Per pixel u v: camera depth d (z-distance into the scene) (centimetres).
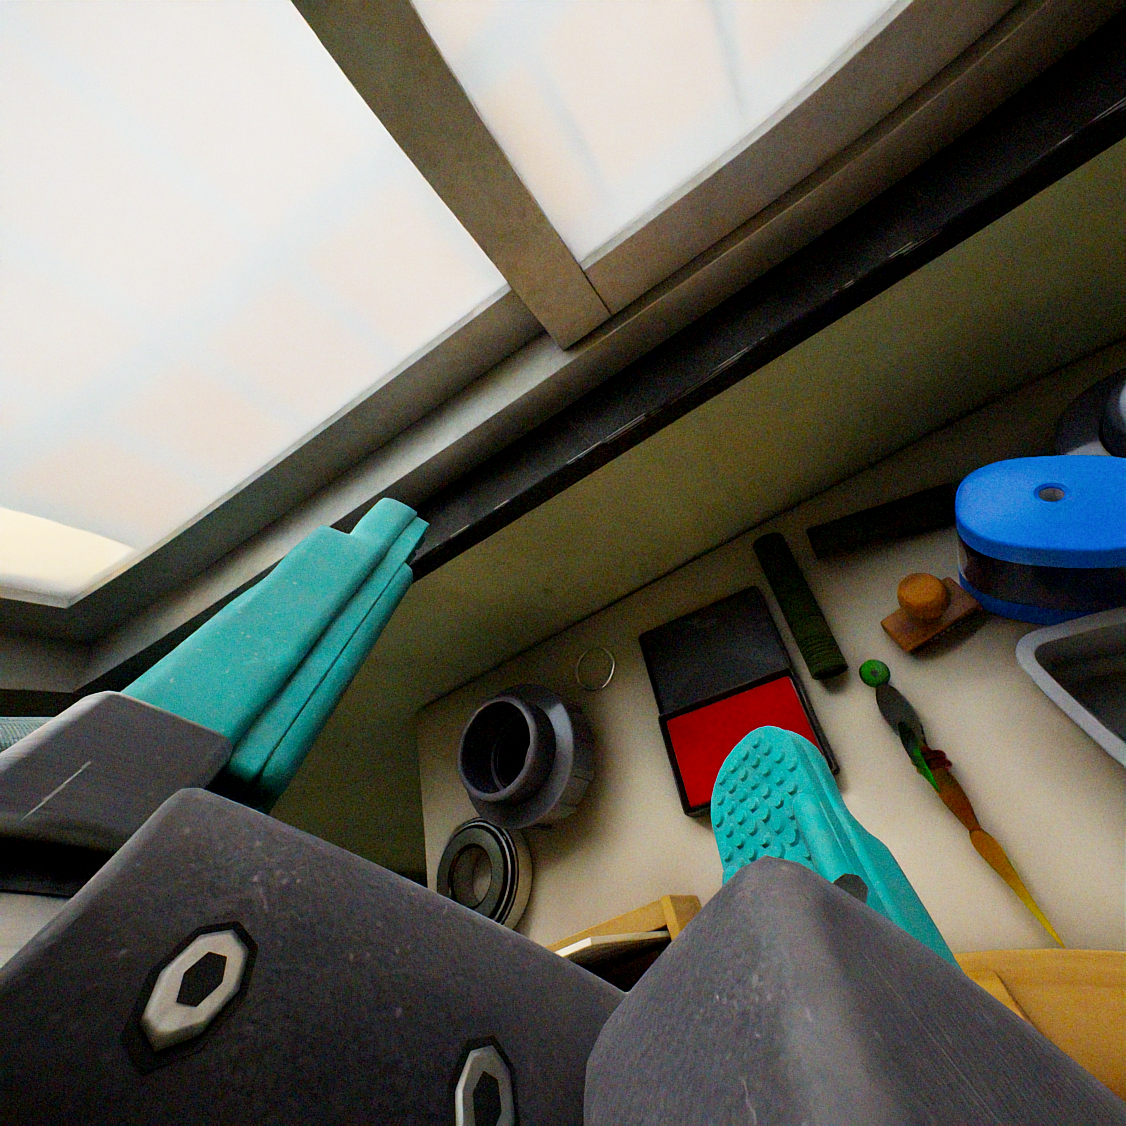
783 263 37.4
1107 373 44.8
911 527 44.5
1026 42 32.9
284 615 7.5
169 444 42.7
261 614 7.3
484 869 51.5
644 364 39.7
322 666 7.3
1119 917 34.4
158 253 34.0
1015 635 40.0
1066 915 34.9
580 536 48.3
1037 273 39.4
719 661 48.6
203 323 37.1
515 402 40.4
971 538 34.5
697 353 37.7
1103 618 34.4
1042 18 32.4
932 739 39.6
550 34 28.2
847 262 34.8
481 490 42.6
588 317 38.1
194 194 32.4
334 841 88.0
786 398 42.1
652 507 47.7
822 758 13.1
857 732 41.8
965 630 41.4
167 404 40.5
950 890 36.6
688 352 38.1
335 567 8.9
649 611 54.3
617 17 28.4
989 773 37.8
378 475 44.7
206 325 37.2
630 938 34.7
